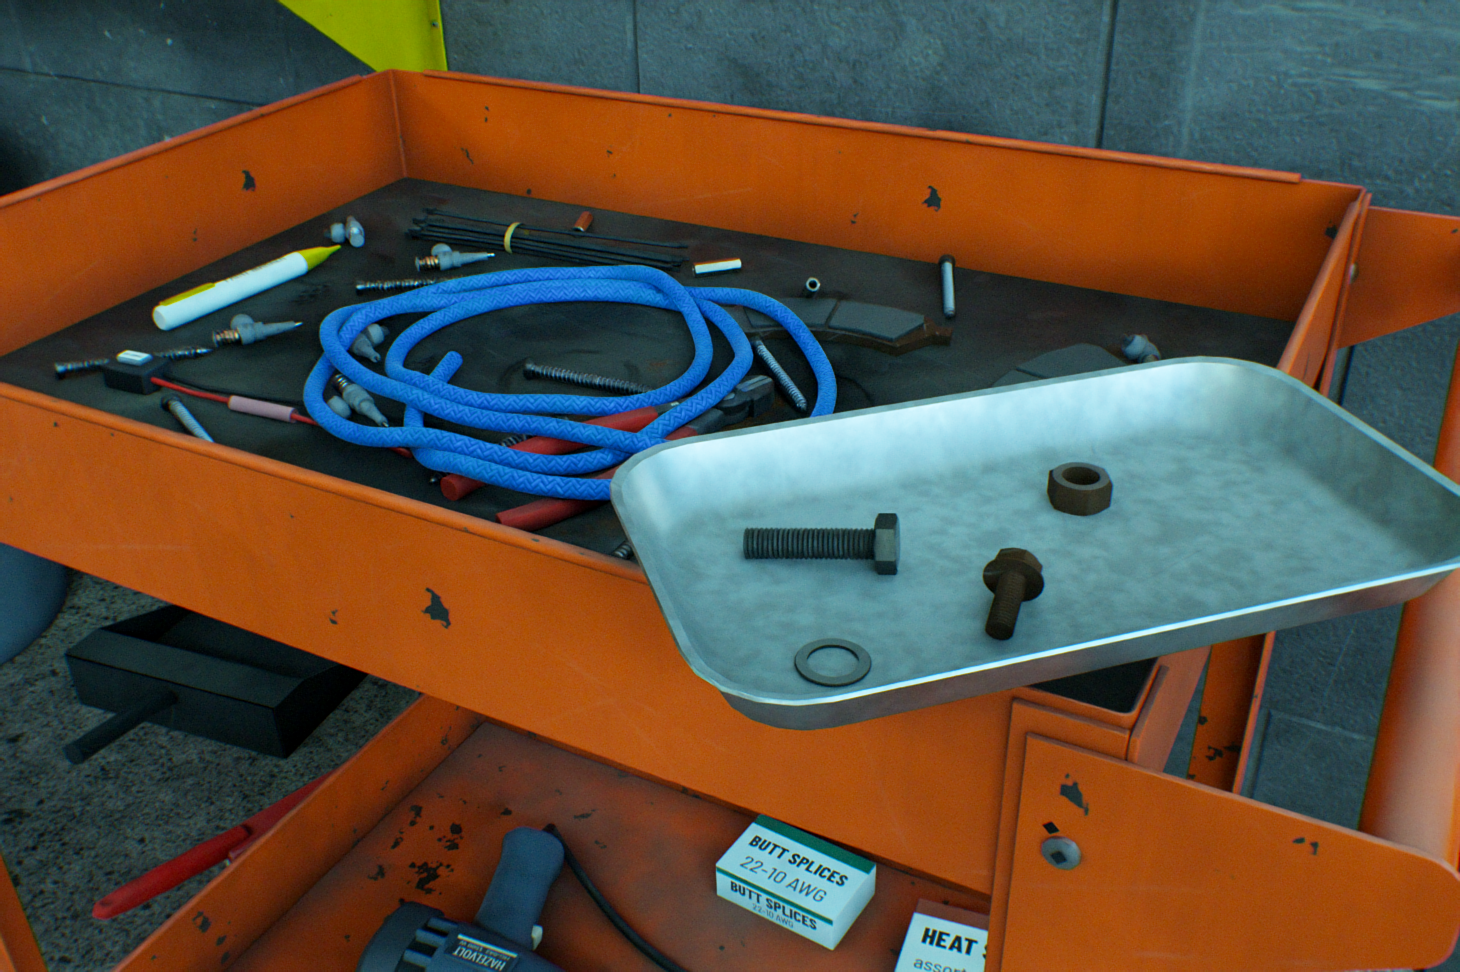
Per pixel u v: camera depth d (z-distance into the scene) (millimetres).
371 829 1221
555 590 466
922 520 443
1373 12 907
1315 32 928
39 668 1649
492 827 1218
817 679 372
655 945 1101
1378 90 926
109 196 840
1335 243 672
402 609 511
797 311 804
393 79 1031
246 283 856
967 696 360
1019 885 419
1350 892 364
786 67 1123
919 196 874
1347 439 447
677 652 452
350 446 693
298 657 1653
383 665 533
